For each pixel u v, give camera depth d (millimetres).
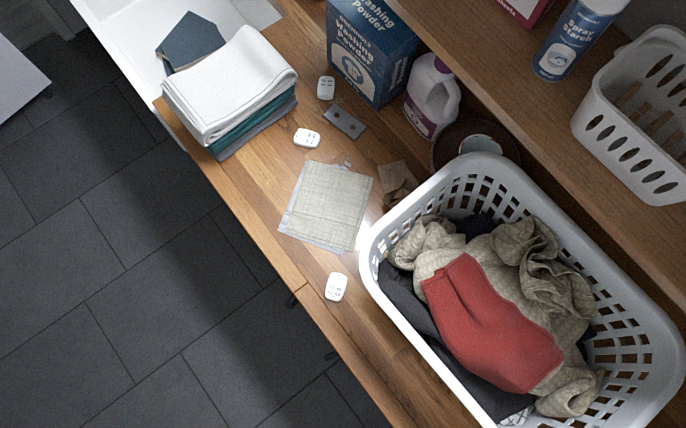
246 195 1114
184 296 1947
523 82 692
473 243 933
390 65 999
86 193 2073
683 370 768
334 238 1081
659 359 805
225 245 2009
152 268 1980
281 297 1947
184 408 1824
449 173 867
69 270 1976
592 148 645
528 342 842
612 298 854
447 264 880
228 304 1938
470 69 698
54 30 2273
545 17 710
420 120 1105
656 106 665
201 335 1905
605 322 908
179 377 1856
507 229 921
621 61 595
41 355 1878
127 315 1924
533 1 671
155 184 2086
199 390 1843
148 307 1933
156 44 1543
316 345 1893
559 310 856
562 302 861
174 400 1832
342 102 1185
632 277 1037
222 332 1906
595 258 828
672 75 697
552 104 681
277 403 1830
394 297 906
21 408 1822
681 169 535
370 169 1134
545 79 689
